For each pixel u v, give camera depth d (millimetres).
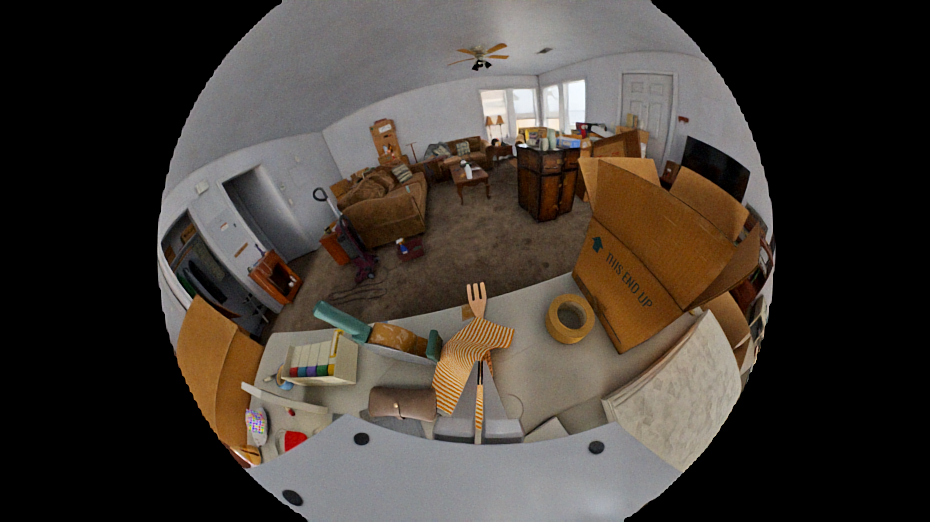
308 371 288
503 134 4065
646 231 172
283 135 1702
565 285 436
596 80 1627
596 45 931
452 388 298
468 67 2251
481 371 126
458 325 420
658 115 992
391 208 1671
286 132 1687
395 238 2039
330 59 740
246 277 1122
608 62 1171
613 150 1706
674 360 161
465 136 3964
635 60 747
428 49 1303
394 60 1347
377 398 271
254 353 347
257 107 584
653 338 242
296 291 1757
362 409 269
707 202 157
